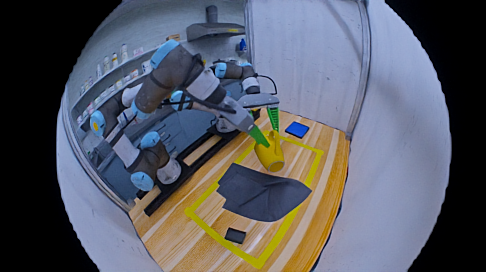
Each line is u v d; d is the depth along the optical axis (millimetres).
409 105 104
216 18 1269
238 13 1625
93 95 483
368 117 398
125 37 478
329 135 735
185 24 1089
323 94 713
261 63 809
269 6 459
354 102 601
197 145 704
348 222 264
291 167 582
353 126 655
